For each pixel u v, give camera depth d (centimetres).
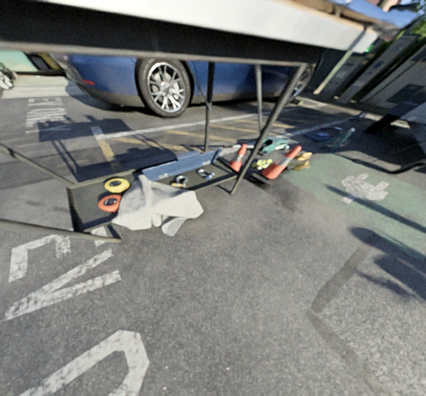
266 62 19.3
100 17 10.0
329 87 293.1
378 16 16.9
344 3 17.6
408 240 73.2
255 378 38.8
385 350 44.5
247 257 61.3
